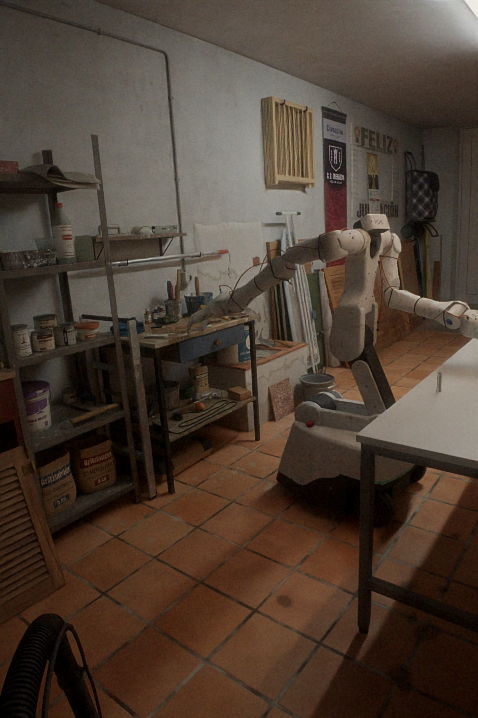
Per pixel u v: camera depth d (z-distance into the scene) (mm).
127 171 2629
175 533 2139
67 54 2262
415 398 1617
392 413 1502
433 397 1616
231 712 1293
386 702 1292
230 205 3342
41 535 1790
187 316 2956
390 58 3454
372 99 4610
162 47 2711
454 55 3411
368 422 2144
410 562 1855
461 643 1463
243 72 3291
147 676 1420
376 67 3650
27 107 2144
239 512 2276
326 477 2145
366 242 1951
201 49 2953
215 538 2088
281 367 3411
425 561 1853
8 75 2056
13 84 2079
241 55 3254
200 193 3097
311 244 1918
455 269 6577
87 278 2509
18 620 1660
